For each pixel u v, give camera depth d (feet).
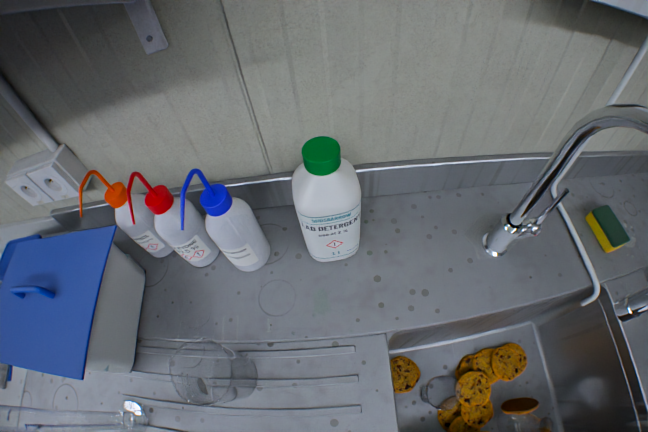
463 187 1.776
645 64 0.953
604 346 1.235
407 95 1.247
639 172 1.720
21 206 1.600
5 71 0.782
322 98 1.242
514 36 0.964
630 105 0.540
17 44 0.713
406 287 1.452
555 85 1.157
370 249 1.597
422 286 1.445
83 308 1.013
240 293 1.503
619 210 1.556
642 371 0.947
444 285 1.434
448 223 1.646
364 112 1.323
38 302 1.035
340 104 1.277
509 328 2.044
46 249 1.230
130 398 1.155
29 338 0.921
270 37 0.976
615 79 1.071
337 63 1.098
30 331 0.942
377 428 1.072
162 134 1.303
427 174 1.647
